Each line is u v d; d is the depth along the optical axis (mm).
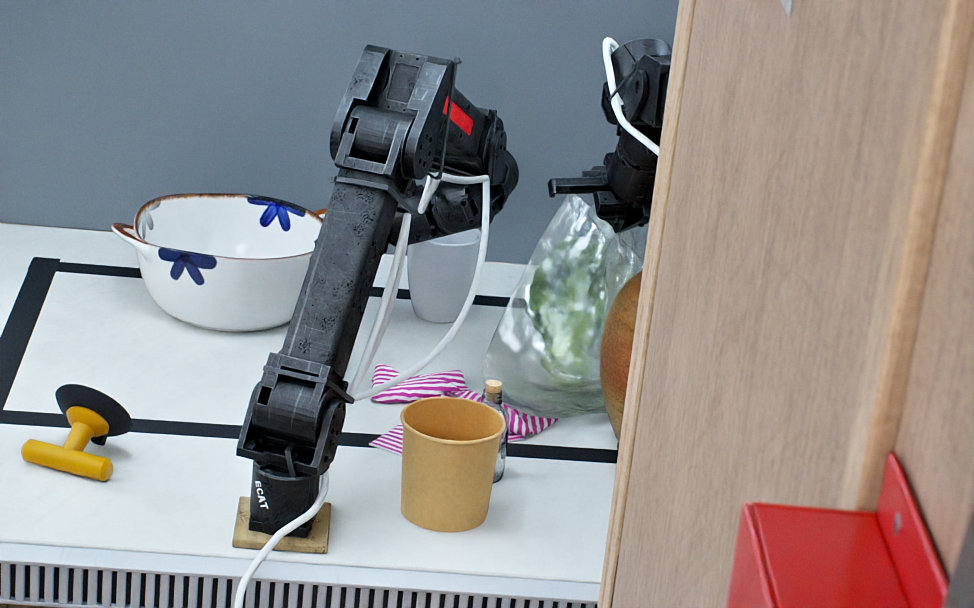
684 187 1225
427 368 2279
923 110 637
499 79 2510
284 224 2445
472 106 2100
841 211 760
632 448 1370
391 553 1891
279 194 2553
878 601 616
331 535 1910
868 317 699
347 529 1924
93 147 2522
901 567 630
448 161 2181
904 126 672
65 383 2151
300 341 1882
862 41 751
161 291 2297
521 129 2534
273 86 2502
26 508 1899
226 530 1899
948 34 622
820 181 806
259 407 1867
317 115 2518
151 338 2278
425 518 1935
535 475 2065
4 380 2142
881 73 714
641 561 1267
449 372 2239
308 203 2559
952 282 616
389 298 1945
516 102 2521
